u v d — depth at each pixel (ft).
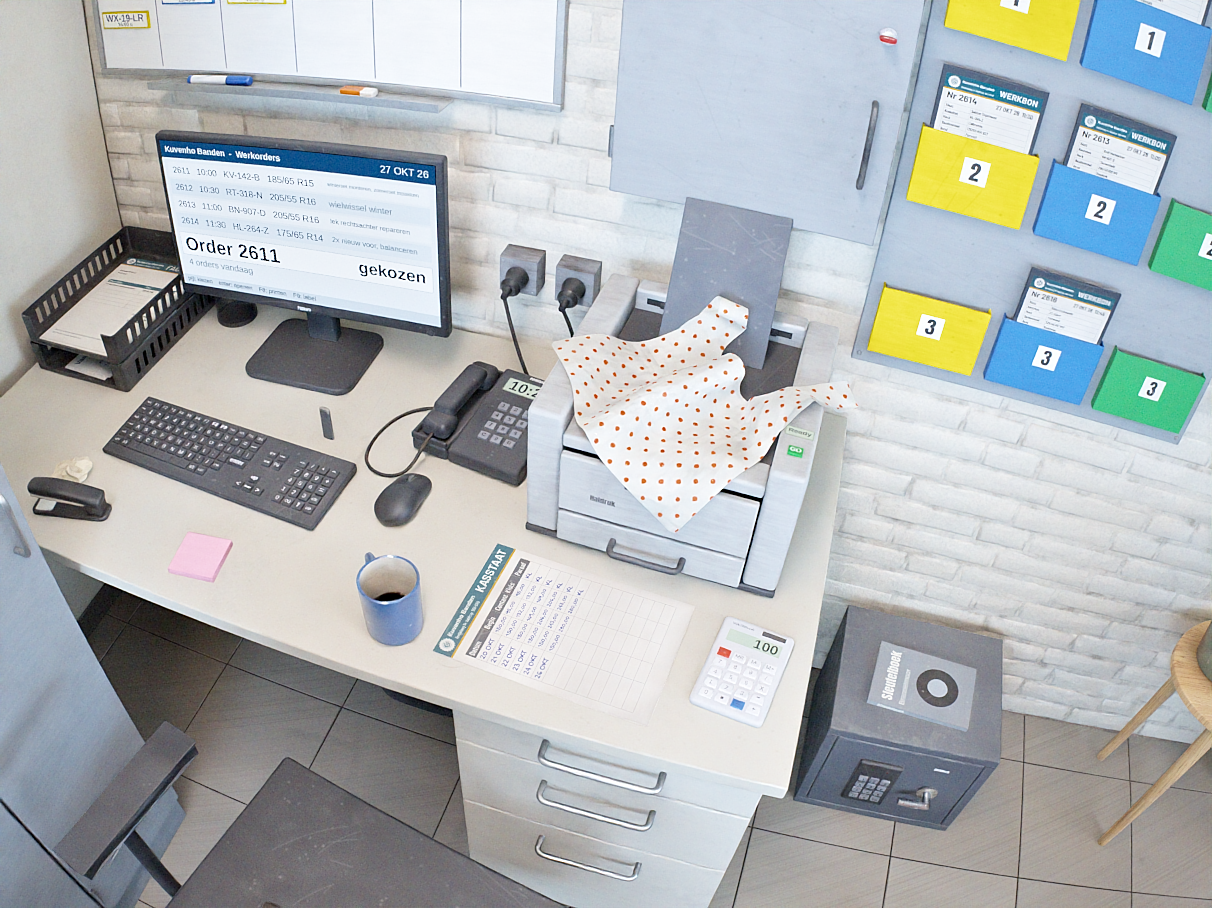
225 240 5.015
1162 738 6.347
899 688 5.590
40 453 4.743
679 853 4.362
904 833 5.858
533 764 4.152
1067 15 3.451
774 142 4.119
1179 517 5.043
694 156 4.288
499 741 4.101
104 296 5.513
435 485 4.743
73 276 5.724
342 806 4.117
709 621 4.188
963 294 4.602
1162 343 4.347
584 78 4.536
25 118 4.820
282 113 5.153
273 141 4.532
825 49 3.755
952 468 5.376
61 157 5.262
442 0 4.388
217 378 5.300
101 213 5.834
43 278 5.426
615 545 4.325
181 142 4.642
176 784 5.841
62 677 4.101
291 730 6.276
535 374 5.451
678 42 3.940
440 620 4.118
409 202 4.566
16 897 3.803
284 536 4.426
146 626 6.823
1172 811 5.838
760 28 3.784
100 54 5.099
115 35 4.996
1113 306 4.254
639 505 4.112
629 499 4.108
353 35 4.643
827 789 5.862
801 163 4.145
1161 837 5.677
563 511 4.303
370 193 4.585
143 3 4.800
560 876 4.970
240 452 4.739
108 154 5.747
